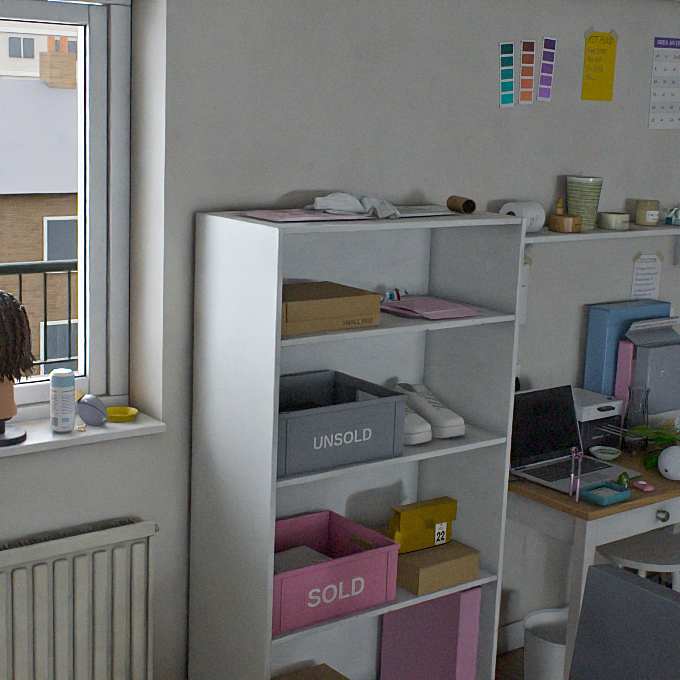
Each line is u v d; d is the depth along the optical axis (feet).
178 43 9.481
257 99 10.021
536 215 11.644
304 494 11.002
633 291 13.502
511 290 10.624
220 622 10.045
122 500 9.905
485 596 11.233
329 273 10.728
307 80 10.296
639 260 13.470
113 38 9.739
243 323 9.368
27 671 9.283
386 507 11.665
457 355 11.248
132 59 9.856
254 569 9.554
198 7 9.533
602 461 11.881
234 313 9.458
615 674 7.382
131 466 9.901
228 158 9.950
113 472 9.806
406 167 11.146
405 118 11.035
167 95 9.503
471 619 10.994
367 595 10.189
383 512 11.652
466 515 11.342
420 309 10.382
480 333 10.980
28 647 9.290
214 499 9.948
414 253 11.306
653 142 13.264
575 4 12.132
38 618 9.256
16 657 9.203
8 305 8.975
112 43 9.742
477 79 11.495
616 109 12.792
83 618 9.502
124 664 9.819
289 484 9.383
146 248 9.947
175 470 10.172
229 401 9.630
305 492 11.005
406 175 11.163
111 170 9.937
